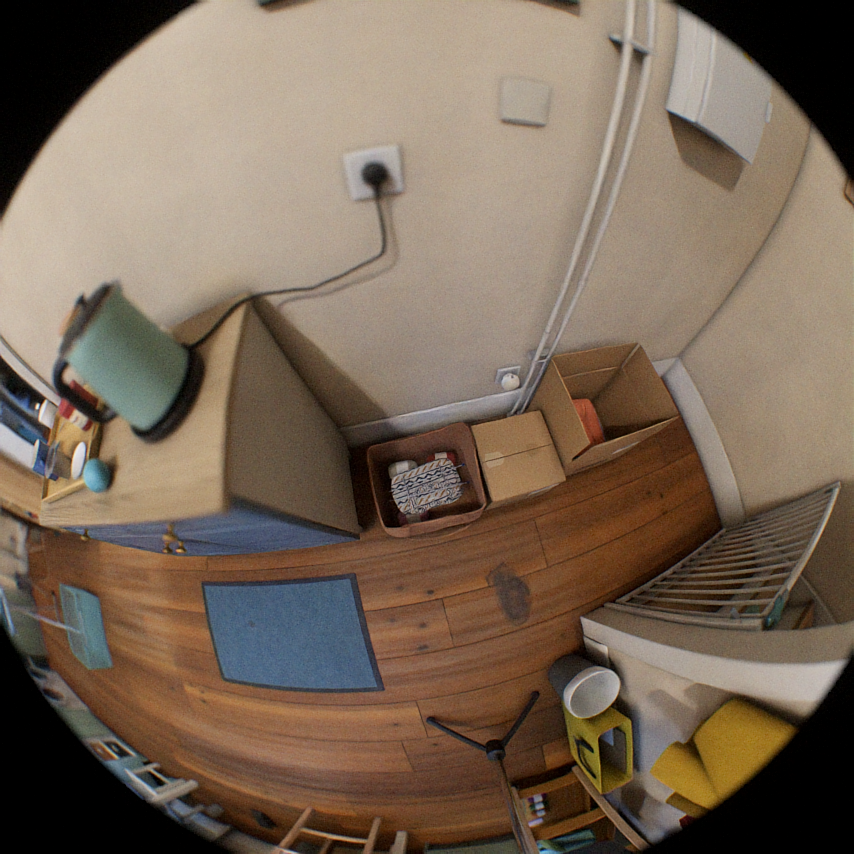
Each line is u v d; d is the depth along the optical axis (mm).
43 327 217
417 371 878
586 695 641
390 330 697
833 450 332
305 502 589
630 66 136
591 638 798
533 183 408
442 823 391
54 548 814
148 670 650
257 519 419
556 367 842
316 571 1008
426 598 966
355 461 1201
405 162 347
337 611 936
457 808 459
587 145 328
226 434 341
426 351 803
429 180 384
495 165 372
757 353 700
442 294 630
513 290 659
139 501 289
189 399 344
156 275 348
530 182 406
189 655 768
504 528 1070
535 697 738
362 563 1025
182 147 185
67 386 191
